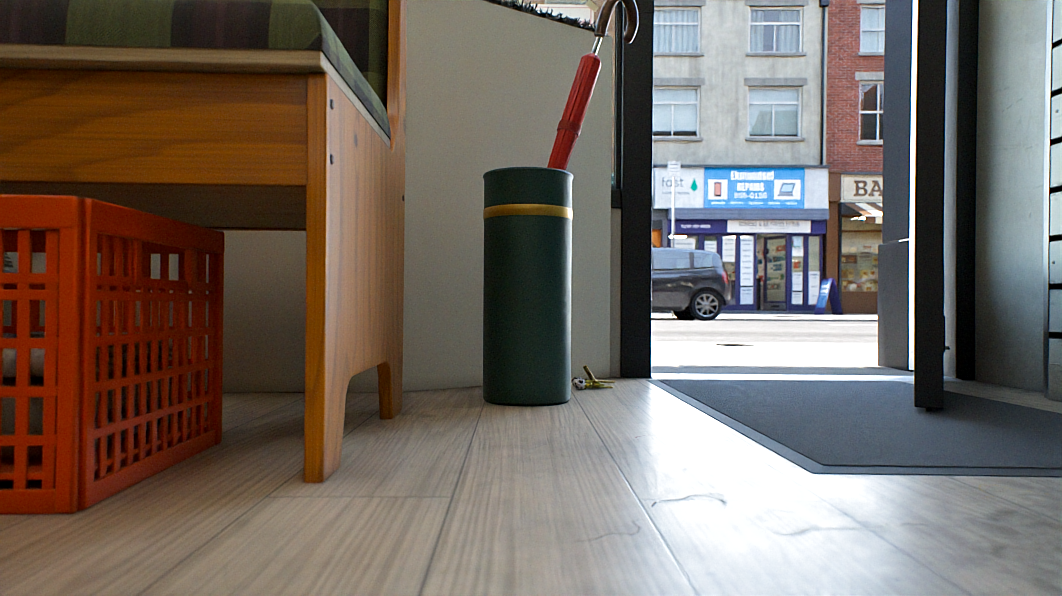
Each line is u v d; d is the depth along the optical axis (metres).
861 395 1.451
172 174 0.747
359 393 1.464
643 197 1.818
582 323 1.761
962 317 1.833
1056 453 0.900
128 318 0.722
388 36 1.196
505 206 1.298
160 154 0.747
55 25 0.720
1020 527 0.615
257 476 0.765
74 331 0.632
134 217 0.718
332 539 0.562
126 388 0.722
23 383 0.635
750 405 1.289
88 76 0.747
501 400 1.300
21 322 0.635
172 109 0.747
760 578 0.489
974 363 1.832
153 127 0.747
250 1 0.731
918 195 1.233
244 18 0.723
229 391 1.472
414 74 1.508
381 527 0.592
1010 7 1.726
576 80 1.417
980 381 1.808
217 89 0.748
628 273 1.817
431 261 1.529
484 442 0.954
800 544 0.560
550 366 1.298
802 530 0.592
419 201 1.514
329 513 0.631
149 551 0.537
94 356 0.653
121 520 0.613
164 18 0.723
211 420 0.921
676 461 0.848
